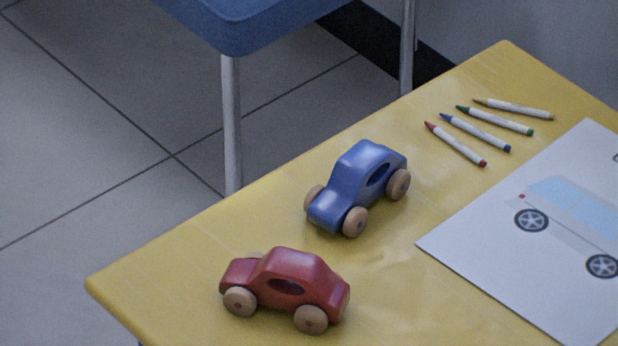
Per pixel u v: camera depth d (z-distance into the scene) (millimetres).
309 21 2210
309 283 1676
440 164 1887
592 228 1815
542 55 2422
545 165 1885
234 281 1712
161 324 1715
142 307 1732
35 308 2361
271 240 1801
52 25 2815
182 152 2592
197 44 2780
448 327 1713
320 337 1703
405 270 1770
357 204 1799
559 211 1833
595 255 1786
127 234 2465
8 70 2731
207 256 1784
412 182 1866
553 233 1809
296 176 1872
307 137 2618
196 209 2503
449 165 1885
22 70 2731
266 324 1715
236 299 1706
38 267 2417
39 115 2653
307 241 1800
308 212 1797
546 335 1706
